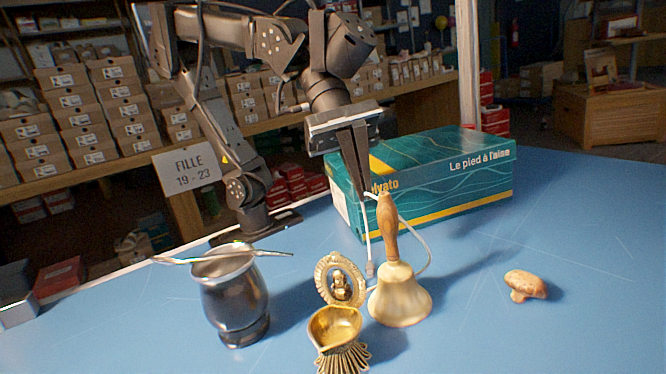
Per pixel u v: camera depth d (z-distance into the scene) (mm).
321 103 467
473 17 933
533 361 347
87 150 1527
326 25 444
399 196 592
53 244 2878
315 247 625
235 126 660
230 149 635
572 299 413
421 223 620
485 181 633
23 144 1402
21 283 1866
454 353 371
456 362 360
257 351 420
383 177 570
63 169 1492
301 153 4280
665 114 2643
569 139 3144
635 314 378
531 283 402
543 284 404
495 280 466
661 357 328
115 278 642
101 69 1484
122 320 521
